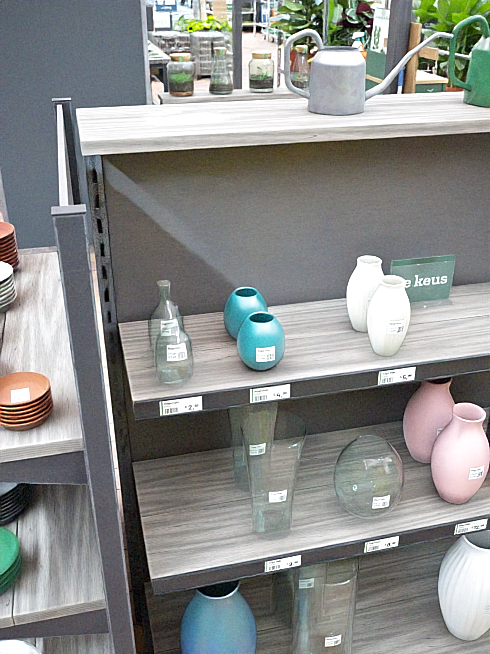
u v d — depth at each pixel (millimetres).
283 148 1383
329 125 1264
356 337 1402
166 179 1354
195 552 1380
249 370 1289
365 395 1722
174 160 1341
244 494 1531
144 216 1377
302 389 1273
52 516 1470
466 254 1604
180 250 1428
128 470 1640
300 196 1438
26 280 1655
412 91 4237
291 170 1408
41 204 4086
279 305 1534
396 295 1270
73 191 1759
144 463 1627
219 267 1467
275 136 1236
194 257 1443
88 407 1047
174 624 1700
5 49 3668
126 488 1665
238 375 1274
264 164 1388
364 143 1419
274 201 1429
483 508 1490
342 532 1428
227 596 1382
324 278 1541
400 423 1766
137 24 3770
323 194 1449
